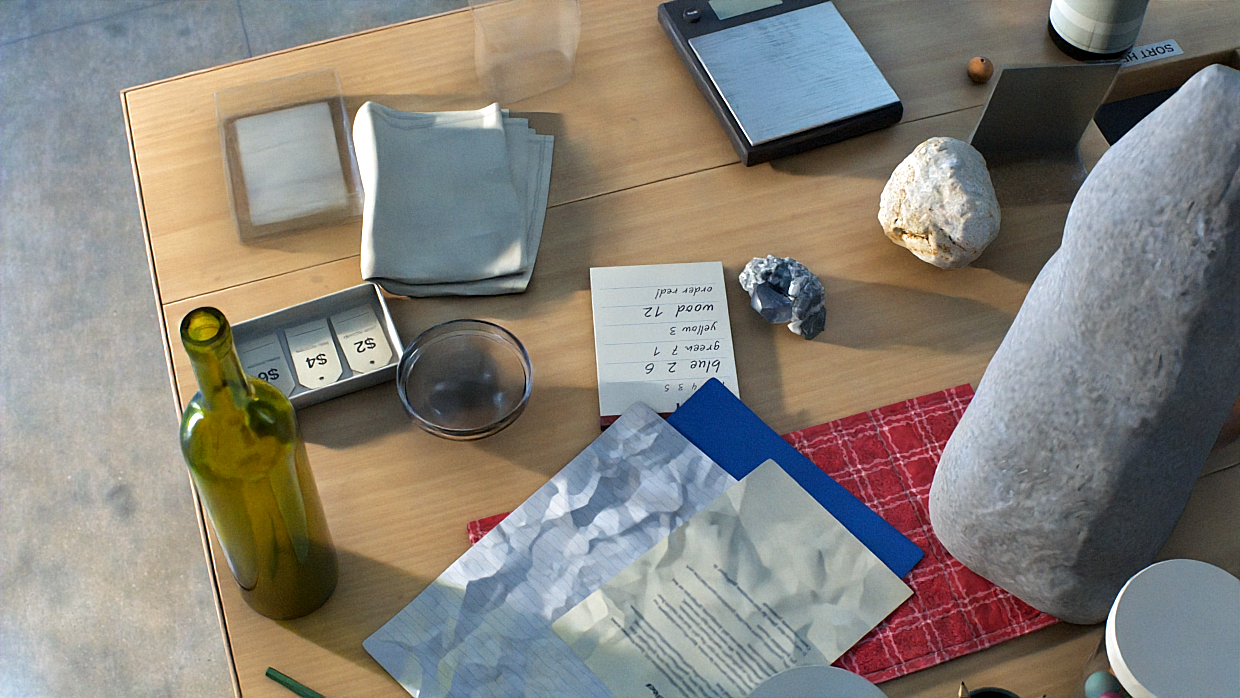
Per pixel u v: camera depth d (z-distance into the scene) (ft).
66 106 8.746
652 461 3.947
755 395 4.080
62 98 8.782
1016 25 4.856
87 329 7.863
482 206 4.399
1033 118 4.375
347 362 4.127
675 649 3.657
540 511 3.870
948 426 4.008
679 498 3.889
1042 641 3.681
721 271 4.276
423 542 3.840
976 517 3.569
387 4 9.178
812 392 4.084
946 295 4.260
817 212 4.422
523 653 3.654
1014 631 3.682
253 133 4.556
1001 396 3.439
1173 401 3.212
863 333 4.189
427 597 3.750
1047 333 3.336
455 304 4.244
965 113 4.639
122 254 8.135
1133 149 3.112
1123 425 3.280
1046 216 4.417
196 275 4.303
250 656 3.665
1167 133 3.037
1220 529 3.844
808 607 3.717
